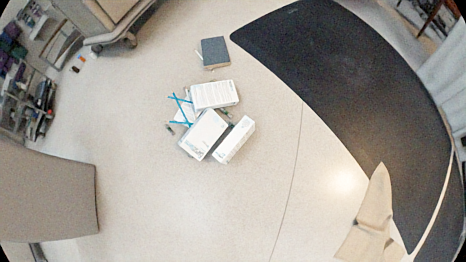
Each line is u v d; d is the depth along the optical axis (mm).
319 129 508
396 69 500
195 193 511
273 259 409
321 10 663
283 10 688
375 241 331
